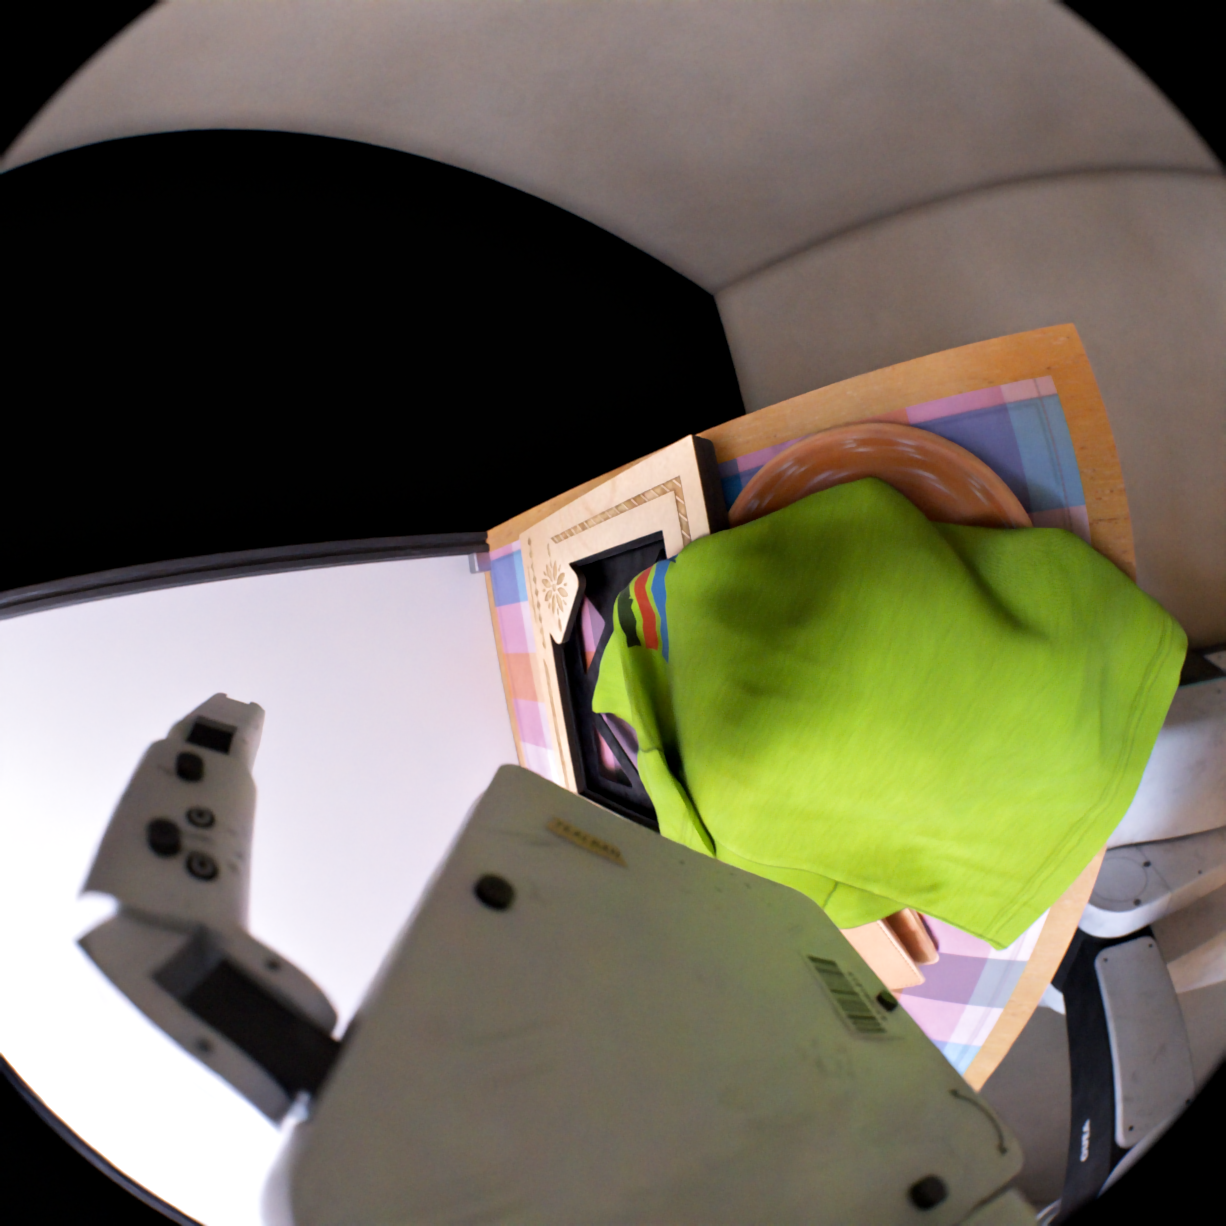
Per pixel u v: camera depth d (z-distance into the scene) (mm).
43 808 114
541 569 327
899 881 156
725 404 897
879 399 161
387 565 372
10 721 102
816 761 169
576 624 327
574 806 73
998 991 117
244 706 73
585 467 593
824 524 163
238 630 275
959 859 146
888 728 152
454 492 457
